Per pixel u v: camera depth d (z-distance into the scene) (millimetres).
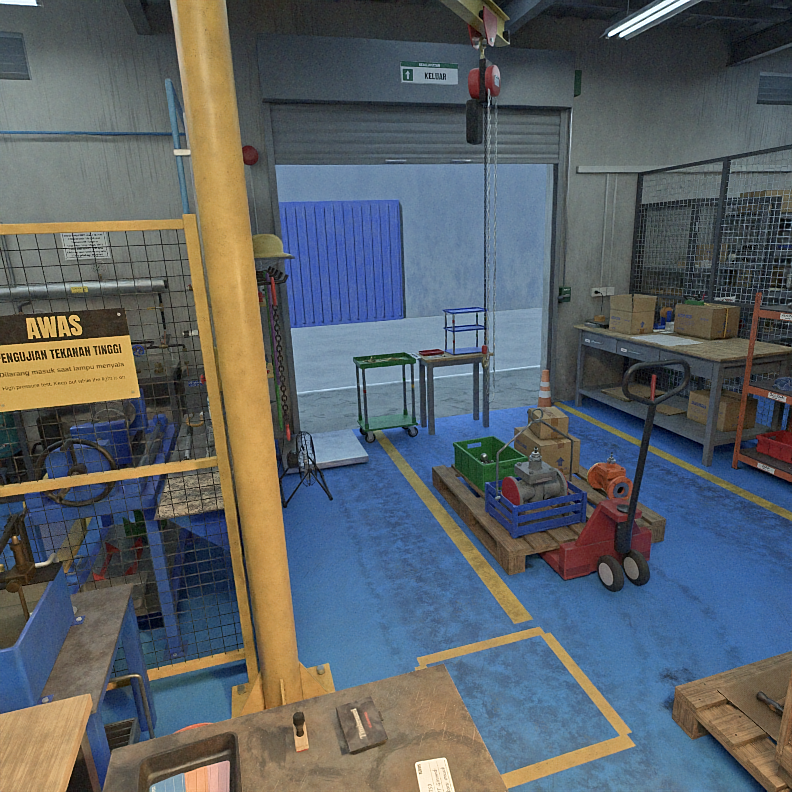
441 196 12083
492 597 2732
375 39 4459
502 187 12427
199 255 1763
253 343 1646
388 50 4324
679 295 5584
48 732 1046
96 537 3466
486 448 3969
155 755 1017
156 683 2277
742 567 2889
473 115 3099
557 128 5011
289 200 11214
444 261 12484
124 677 1912
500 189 12425
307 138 4436
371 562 3073
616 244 5577
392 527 3439
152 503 2234
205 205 1520
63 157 4064
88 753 1140
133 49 4017
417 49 4383
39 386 1739
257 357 1665
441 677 1215
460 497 3485
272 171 4415
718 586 2744
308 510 3703
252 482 1746
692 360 4137
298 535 3390
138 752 1064
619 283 5706
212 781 995
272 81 4150
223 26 1433
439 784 976
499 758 1888
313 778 998
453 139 4770
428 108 4652
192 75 1426
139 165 4215
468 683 2211
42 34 3847
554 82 4767
